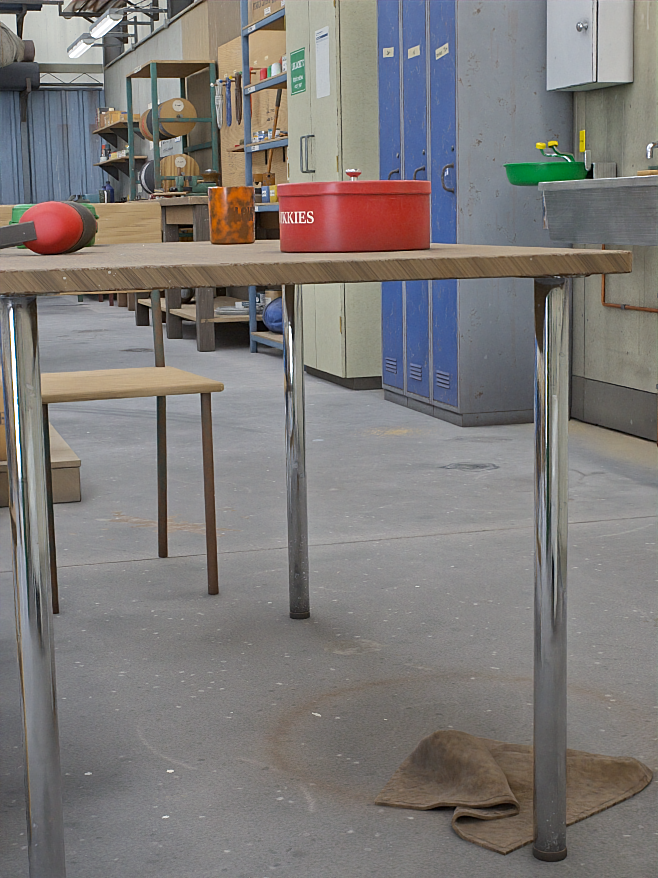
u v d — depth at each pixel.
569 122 5.368
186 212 8.816
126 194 15.406
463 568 3.287
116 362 8.120
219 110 10.573
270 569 3.315
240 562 3.388
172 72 11.527
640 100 4.895
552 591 1.749
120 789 2.058
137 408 6.151
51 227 1.989
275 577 3.241
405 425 5.502
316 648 2.706
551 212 4.696
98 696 2.460
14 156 16.437
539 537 1.746
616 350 5.169
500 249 1.833
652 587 3.090
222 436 5.323
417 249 1.874
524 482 4.306
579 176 4.994
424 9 5.495
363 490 4.234
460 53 5.214
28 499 1.556
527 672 2.540
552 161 5.371
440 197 5.459
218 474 4.544
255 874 1.784
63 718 2.355
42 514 1.568
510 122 5.304
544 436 1.723
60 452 4.257
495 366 5.423
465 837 1.868
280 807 1.984
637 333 5.016
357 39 6.374
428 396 5.718
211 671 2.582
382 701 2.405
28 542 1.563
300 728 2.287
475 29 5.217
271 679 2.531
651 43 4.802
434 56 5.427
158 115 11.079
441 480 4.365
